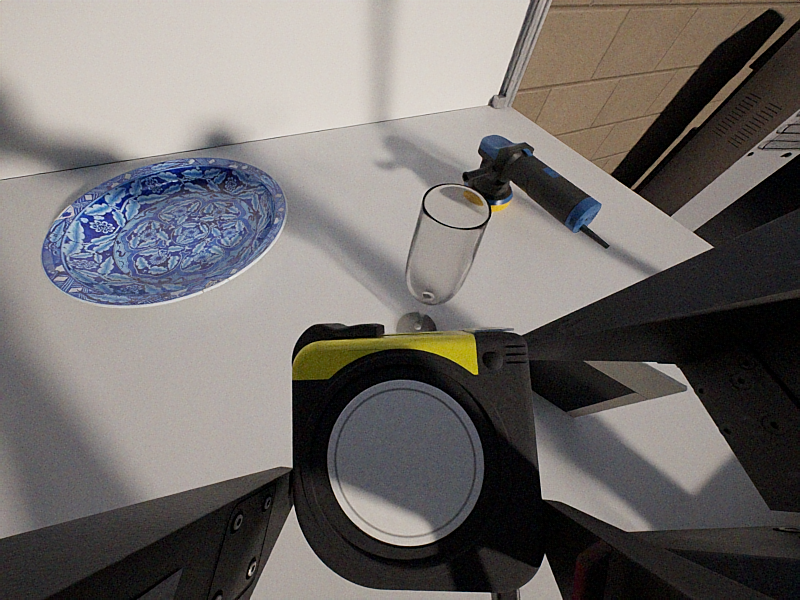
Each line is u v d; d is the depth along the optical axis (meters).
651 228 0.540
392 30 0.561
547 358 0.113
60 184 0.484
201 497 0.052
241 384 0.320
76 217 0.391
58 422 0.285
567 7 0.785
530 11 0.650
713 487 0.297
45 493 0.254
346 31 0.530
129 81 0.456
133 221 0.433
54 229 0.371
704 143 1.478
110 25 0.404
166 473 0.269
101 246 0.395
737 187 1.515
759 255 0.080
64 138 0.474
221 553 0.050
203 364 0.329
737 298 0.078
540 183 0.420
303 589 0.232
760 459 0.099
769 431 0.098
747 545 0.066
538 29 0.666
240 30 0.467
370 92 0.635
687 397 0.352
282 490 0.074
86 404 0.297
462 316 0.394
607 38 0.928
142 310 0.362
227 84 0.513
